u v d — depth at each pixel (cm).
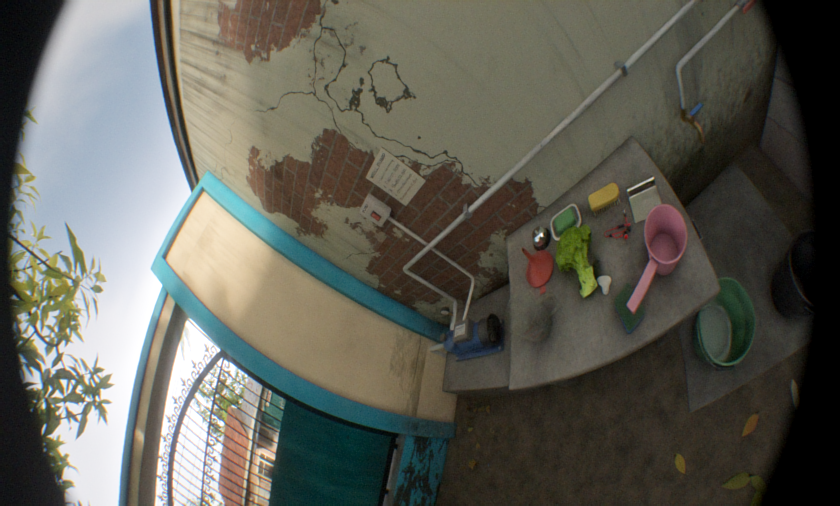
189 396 48.2
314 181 87.8
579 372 36.8
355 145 72.0
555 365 44.7
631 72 21.2
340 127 67.1
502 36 36.0
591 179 51.9
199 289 73.1
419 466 113.6
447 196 81.0
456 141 64.1
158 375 32.6
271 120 65.2
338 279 133.9
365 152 73.6
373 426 107.1
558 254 47.8
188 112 52.9
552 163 58.4
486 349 103.5
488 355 101.7
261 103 58.7
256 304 98.3
